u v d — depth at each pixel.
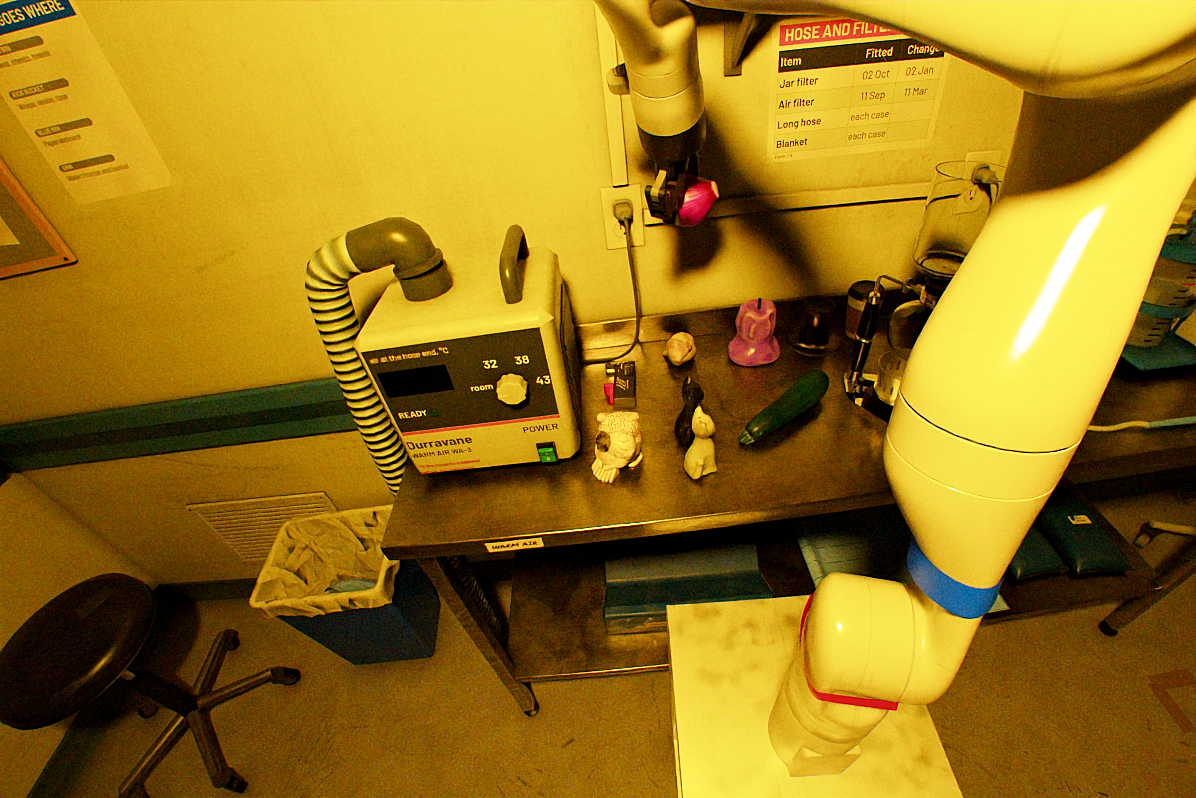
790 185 0.836
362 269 0.635
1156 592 1.054
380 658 1.384
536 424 0.707
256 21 0.639
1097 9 0.131
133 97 0.684
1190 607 1.210
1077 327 0.198
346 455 1.212
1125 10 0.127
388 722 1.277
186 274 0.879
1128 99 0.177
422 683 1.353
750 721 0.578
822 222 0.882
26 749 1.117
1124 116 0.181
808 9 0.233
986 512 0.240
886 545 1.244
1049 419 0.208
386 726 1.269
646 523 0.681
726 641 0.659
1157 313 0.728
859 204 0.861
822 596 0.372
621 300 0.972
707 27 0.680
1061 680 1.137
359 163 0.778
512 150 0.782
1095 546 1.099
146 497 1.290
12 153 0.716
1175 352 0.758
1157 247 0.187
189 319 0.941
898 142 0.790
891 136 0.784
